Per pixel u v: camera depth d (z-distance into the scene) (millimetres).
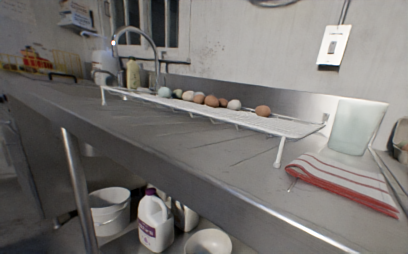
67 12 1289
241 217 169
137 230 875
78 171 585
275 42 705
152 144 271
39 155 898
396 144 513
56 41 1429
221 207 181
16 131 831
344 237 141
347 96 618
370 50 559
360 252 121
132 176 1363
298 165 242
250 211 162
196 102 607
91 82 1252
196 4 859
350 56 589
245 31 760
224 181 197
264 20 708
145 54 1147
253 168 248
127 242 803
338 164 313
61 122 400
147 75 1155
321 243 132
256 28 732
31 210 1161
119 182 1291
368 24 548
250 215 163
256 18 723
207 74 919
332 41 563
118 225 1093
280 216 147
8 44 1245
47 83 802
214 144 328
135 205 1374
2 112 935
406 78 530
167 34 1126
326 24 604
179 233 902
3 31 1213
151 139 293
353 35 573
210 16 833
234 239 925
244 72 805
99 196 1141
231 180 202
